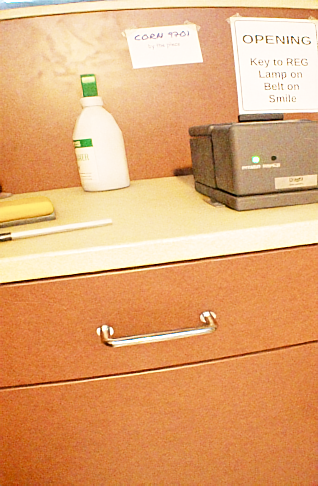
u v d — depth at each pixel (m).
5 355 0.385
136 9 0.715
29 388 0.405
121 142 0.697
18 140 0.779
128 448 0.466
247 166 0.423
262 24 0.761
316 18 0.771
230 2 0.730
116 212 0.502
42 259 0.348
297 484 0.568
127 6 0.704
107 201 0.593
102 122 0.666
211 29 0.752
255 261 0.390
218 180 0.485
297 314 0.424
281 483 0.558
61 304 0.373
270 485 0.555
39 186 0.822
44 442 0.440
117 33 0.728
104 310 0.383
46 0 5.091
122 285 0.376
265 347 0.434
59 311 0.376
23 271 0.350
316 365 0.460
